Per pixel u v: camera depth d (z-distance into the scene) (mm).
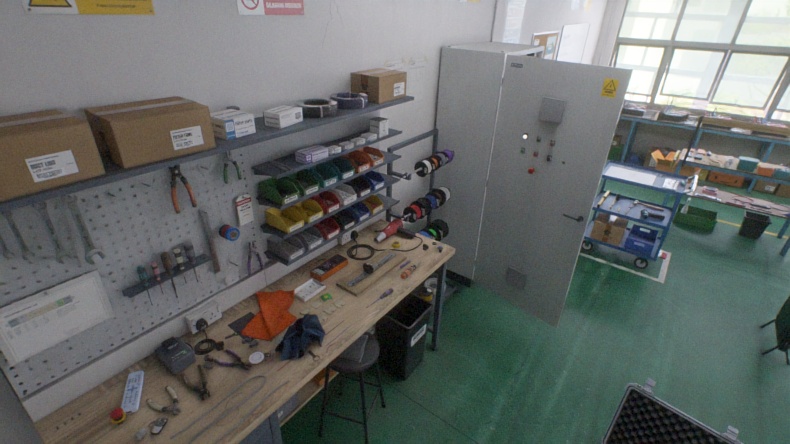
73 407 1530
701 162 4504
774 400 2734
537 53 3352
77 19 1291
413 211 2871
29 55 1228
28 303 1325
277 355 1772
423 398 2640
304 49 2021
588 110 2441
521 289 3217
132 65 1447
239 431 1462
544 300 3102
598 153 2475
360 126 2446
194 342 1825
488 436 2426
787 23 6444
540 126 2694
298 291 2152
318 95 2186
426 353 2976
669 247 4421
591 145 2491
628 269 4022
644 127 6796
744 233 4683
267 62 1876
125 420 1489
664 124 6083
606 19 6569
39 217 1296
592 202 2595
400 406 2583
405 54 2691
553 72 2524
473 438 2412
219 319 1957
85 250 1392
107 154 1315
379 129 2326
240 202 1860
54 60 1276
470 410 2575
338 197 2279
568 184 2675
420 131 3137
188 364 1695
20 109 1248
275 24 1850
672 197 5596
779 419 2610
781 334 3044
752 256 4316
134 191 1498
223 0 1632
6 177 1040
